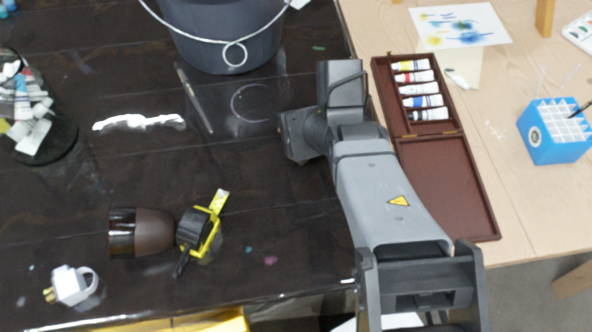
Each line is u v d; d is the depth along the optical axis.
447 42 0.994
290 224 0.724
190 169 0.780
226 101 0.866
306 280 0.674
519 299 1.409
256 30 0.817
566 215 0.764
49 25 0.984
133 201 0.745
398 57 0.936
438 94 0.896
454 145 0.827
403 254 0.307
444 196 0.773
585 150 0.785
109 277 0.674
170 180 0.768
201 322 0.935
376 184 0.379
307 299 1.405
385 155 0.421
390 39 1.002
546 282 1.439
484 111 0.889
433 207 0.762
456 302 0.281
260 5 0.771
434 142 0.830
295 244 0.705
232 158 0.794
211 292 0.663
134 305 0.651
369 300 0.268
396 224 0.319
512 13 1.055
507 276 1.450
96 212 0.733
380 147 0.433
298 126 0.632
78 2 1.028
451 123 0.866
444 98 0.893
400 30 1.018
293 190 0.759
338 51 0.944
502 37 1.004
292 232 0.717
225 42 0.807
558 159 0.805
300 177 0.773
